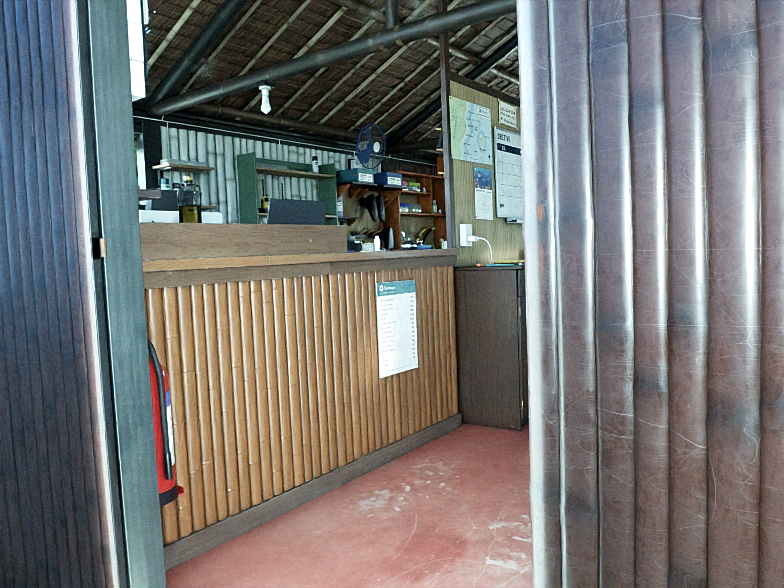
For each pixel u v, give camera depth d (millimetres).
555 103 674
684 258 581
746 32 526
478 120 3551
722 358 562
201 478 1996
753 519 554
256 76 3642
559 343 695
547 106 684
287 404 2298
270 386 2235
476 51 5803
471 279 3278
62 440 1388
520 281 3129
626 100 616
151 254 1822
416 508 2275
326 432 2472
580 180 658
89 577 1391
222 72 4599
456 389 3284
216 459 2046
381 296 2746
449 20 2859
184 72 4101
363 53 3200
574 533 694
